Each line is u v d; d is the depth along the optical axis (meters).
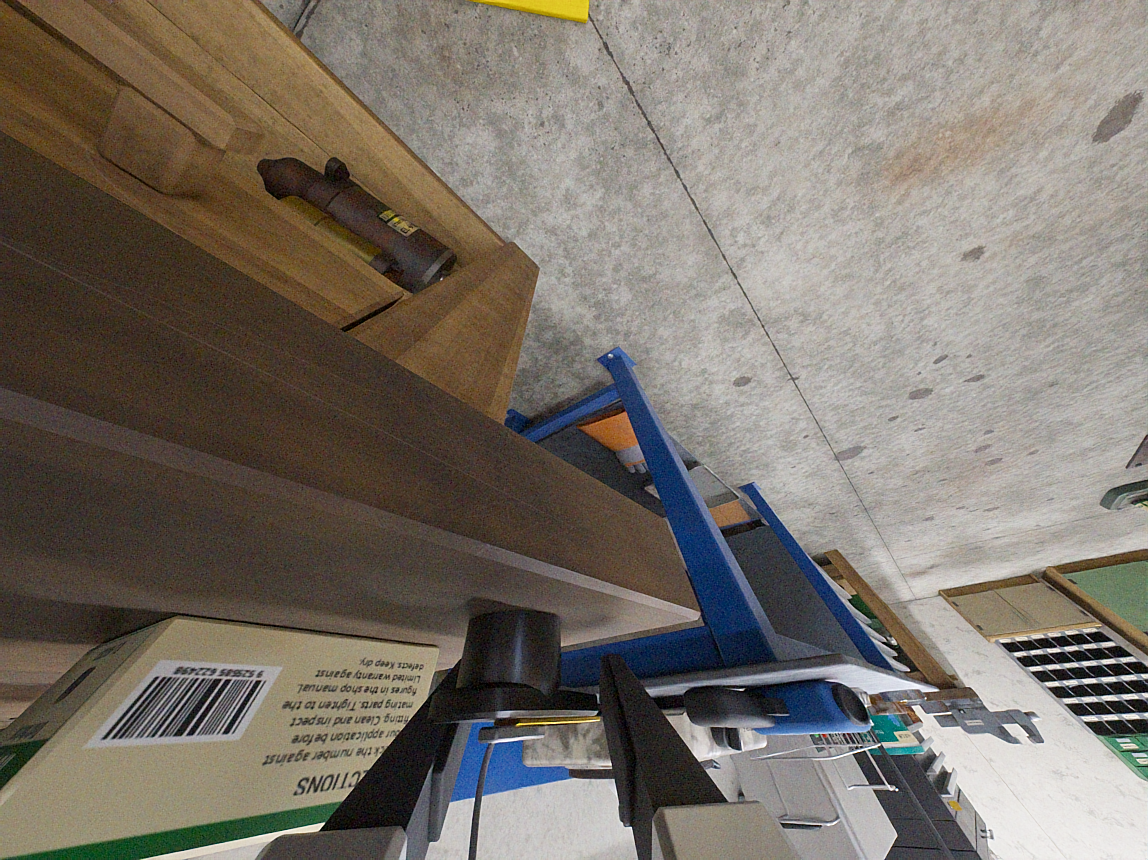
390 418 0.059
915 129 0.628
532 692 0.069
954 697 1.537
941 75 0.576
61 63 0.120
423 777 0.057
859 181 0.685
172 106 0.099
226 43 0.397
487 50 0.526
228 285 0.052
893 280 0.849
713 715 0.279
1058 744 2.501
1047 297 0.910
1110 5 0.528
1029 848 2.305
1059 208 0.745
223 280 0.052
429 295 0.219
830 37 0.536
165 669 0.064
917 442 1.381
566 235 0.730
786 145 0.635
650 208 0.700
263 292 0.056
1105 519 2.120
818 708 0.295
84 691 0.061
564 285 0.811
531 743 0.423
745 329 0.932
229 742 0.065
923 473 1.570
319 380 0.053
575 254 0.760
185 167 0.111
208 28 0.388
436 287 0.237
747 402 1.149
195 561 0.052
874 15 0.522
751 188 0.684
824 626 1.209
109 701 0.058
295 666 0.078
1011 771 2.532
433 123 0.585
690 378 1.054
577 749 0.389
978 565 2.698
